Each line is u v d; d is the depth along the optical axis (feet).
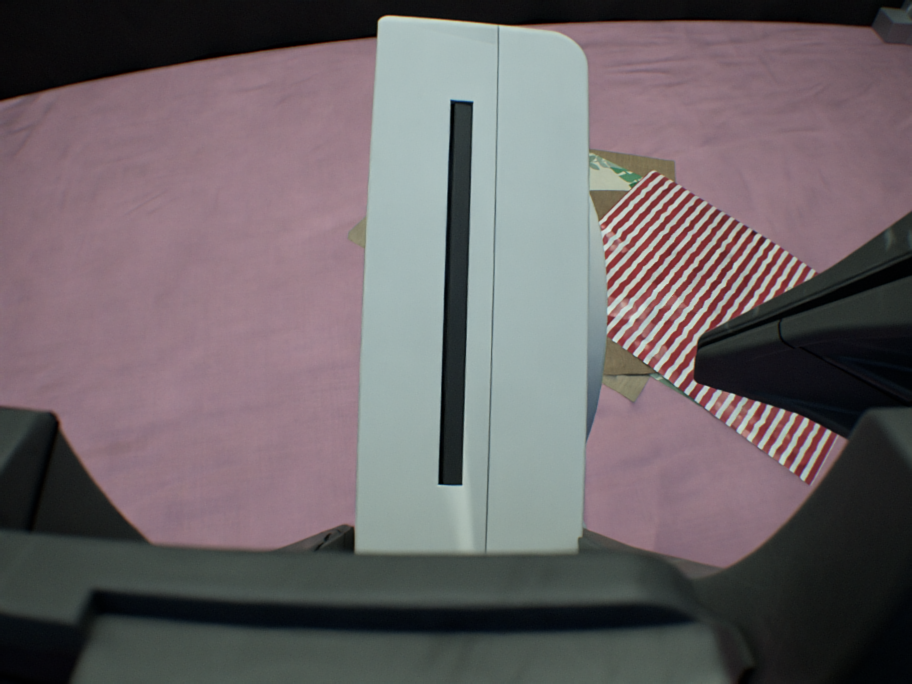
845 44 2.505
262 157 2.032
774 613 0.174
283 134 2.090
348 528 0.462
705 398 1.593
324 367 1.637
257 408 1.575
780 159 2.078
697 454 1.526
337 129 2.102
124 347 1.659
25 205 1.934
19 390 1.584
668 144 2.093
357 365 1.642
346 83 2.233
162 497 1.450
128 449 1.509
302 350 1.662
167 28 2.187
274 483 1.476
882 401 0.461
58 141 2.095
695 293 1.755
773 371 0.487
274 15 2.267
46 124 2.148
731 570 0.203
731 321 0.505
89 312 1.716
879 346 0.417
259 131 2.099
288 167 2.008
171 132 2.103
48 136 2.111
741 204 1.959
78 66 2.233
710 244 1.853
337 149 2.051
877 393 0.456
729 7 2.485
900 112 2.271
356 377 1.624
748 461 1.516
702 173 2.026
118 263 1.806
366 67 2.283
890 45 2.538
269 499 1.456
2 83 2.199
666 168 2.024
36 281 1.772
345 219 1.894
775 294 1.772
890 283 0.389
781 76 2.337
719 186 1.997
